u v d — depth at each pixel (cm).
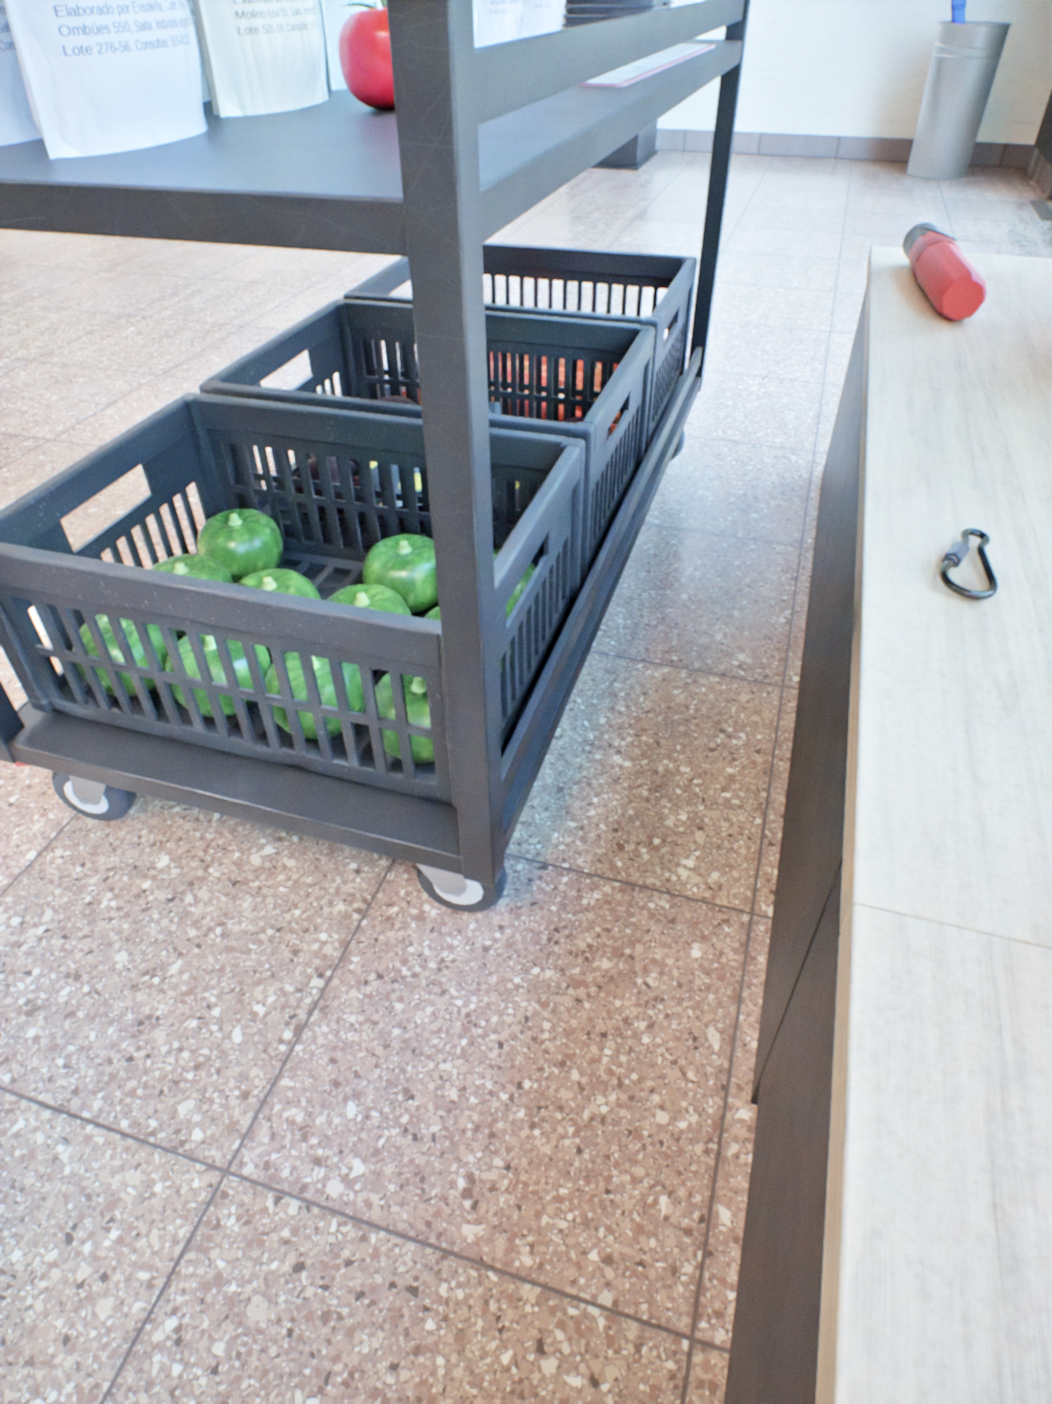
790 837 69.7
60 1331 50.3
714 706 92.4
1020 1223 25.8
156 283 218.1
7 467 138.3
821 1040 36.5
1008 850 36.6
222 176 37.8
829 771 53.5
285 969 68.7
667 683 95.4
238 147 44.0
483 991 67.1
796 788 73.1
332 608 54.4
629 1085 61.4
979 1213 26.0
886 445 67.1
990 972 32.2
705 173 324.7
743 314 194.1
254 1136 58.9
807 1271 30.0
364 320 104.4
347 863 76.8
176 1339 50.1
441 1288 52.0
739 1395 38.4
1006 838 37.1
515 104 38.1
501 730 67.2
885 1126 28.0
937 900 34.7
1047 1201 26.2
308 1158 57.8
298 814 64.0
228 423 81.9
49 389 163.8
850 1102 28.6
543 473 75.7
